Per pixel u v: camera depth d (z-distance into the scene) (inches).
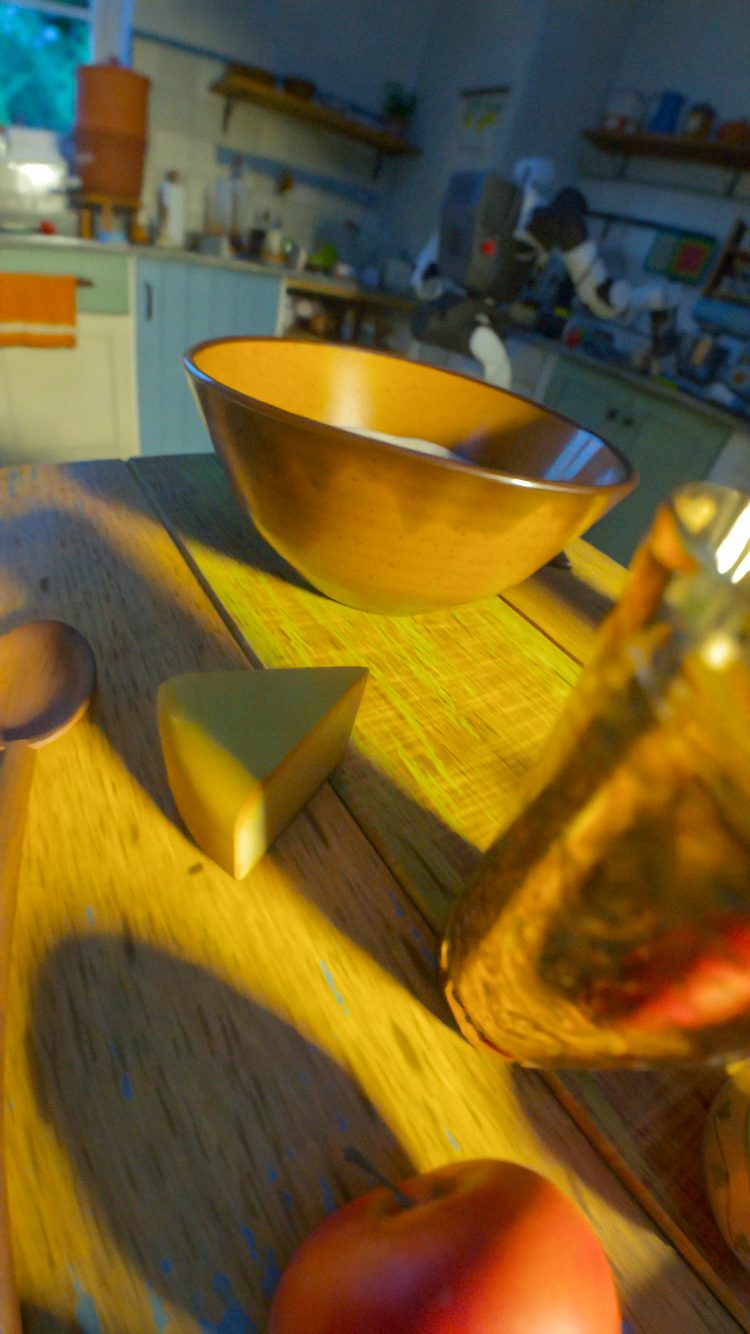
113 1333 2.63
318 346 12.15
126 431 68.91
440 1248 2.37
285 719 5.52
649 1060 2.93
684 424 57.49
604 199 70.77
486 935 4.11
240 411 6.55
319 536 7.95
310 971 5.46
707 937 1.99
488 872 4.27
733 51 46.69
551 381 70.73
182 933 5.42
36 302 49.09
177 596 10.02
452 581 8.53
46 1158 3.48
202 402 7.35
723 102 51.19
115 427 67.79
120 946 5.12
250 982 5.21
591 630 13.06
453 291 61.34
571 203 40.22
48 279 48.01
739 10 43.15
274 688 5.82
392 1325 1.99
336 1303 2.18
